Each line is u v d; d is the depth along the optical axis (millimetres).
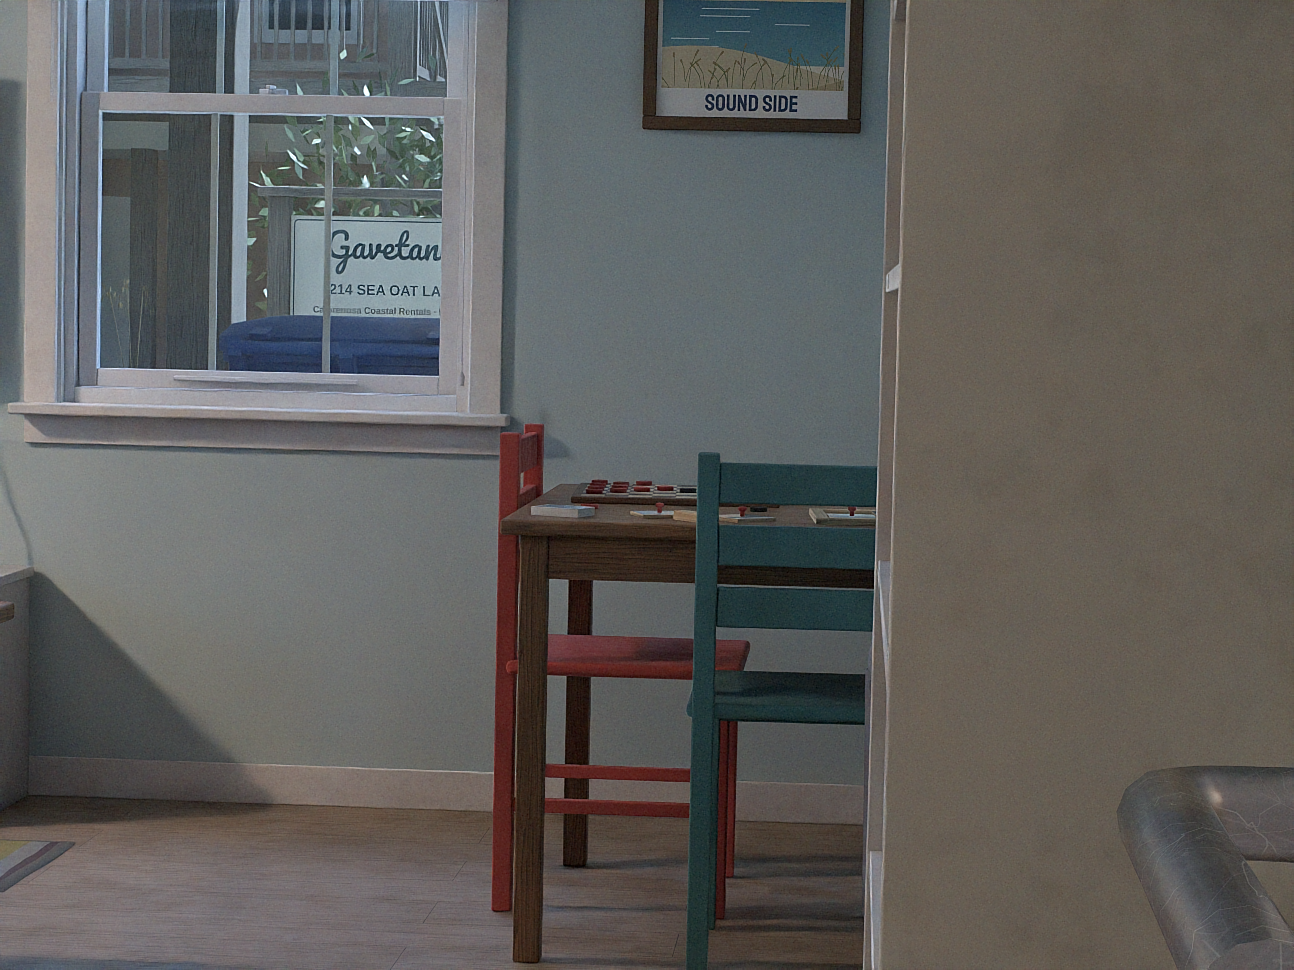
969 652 2032
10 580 5814
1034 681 2031
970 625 2031
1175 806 419
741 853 5569
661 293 5859
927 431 2023
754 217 5834
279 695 5977
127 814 5825
